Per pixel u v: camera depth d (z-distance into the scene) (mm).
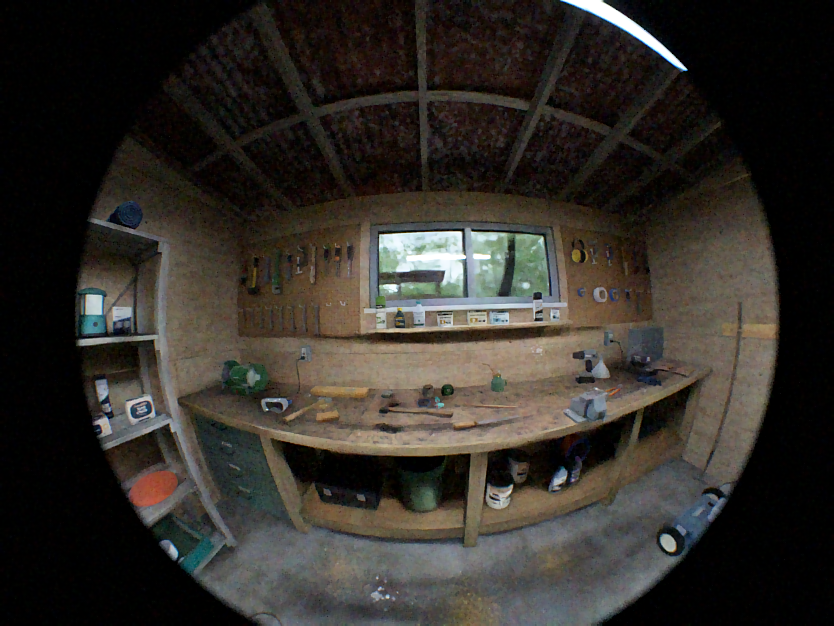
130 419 267
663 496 554
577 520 718
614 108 535
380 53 460
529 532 748
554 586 377
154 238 394
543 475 1028
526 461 1026
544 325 1170
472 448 658
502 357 1300
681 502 429
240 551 438
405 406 1022
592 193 1295
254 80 405
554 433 658
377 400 1097
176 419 458
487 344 1299
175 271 716
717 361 621
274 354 1300
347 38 364
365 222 1304
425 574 566
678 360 978
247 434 717
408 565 620
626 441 748
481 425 789
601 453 1055
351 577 510
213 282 1047
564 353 1300
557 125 768
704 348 745
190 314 847
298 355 1300
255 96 486
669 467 731
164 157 465
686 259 886
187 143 509
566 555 521
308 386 1261
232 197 1099
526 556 593
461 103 734
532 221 1304
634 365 1017
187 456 451
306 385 1277
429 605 394
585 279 1279
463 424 772
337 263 1280
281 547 574
